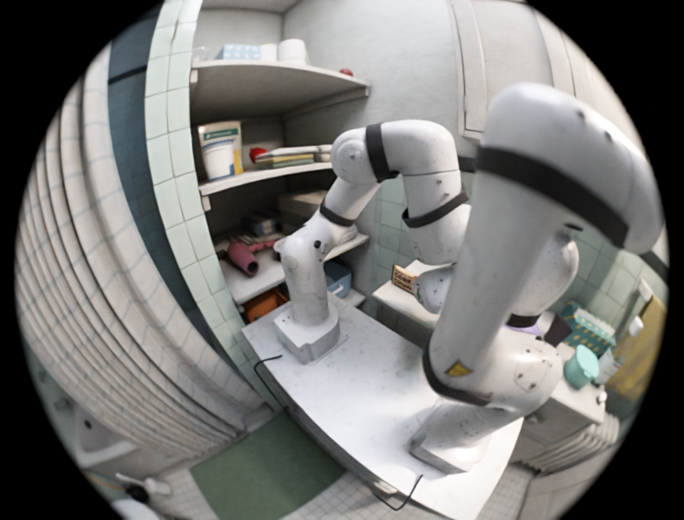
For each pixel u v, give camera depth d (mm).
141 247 330
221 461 631
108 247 245
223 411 620
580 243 295
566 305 351
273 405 909
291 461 710
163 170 281
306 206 778
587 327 238
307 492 564
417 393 362
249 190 1131
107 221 208
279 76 417
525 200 57
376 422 318
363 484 609
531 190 53
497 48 144
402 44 379
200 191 399
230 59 270
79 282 175
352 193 372
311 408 347
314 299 392
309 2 368
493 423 147
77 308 169
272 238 989
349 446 279
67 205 110
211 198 975
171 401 418
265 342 489
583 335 250
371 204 887
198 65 206
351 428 310
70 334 139
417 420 311
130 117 379
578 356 207
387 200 808
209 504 372
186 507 289
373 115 653
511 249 71
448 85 395
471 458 175
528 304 171
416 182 214
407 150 195
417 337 507
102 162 152
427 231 238
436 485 187
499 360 128
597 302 266
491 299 87
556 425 200
